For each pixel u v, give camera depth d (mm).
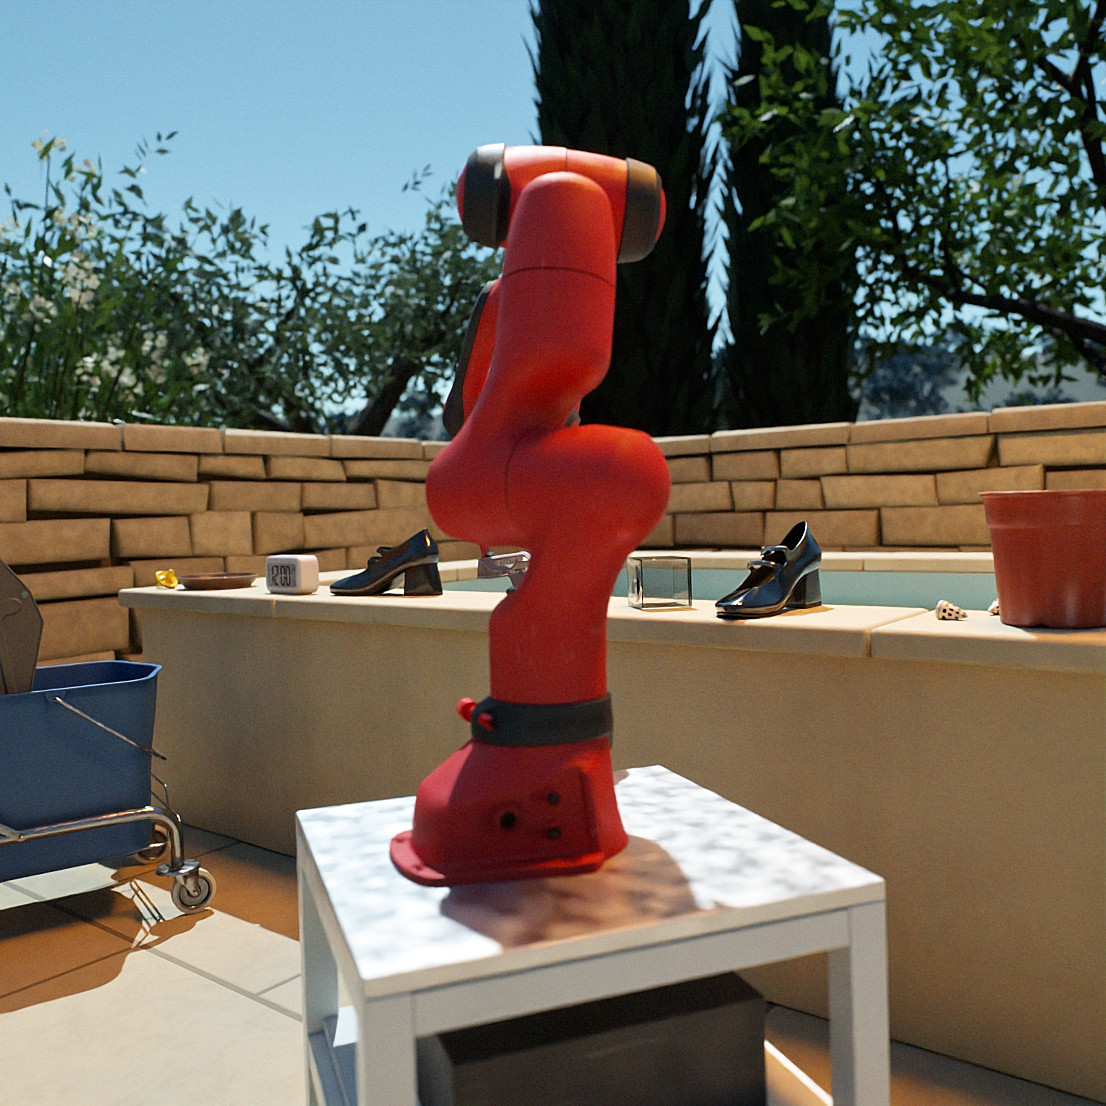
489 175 1008
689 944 775
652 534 4056
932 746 1218
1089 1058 1123
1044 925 1147
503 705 913
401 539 3681
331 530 3432
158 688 2293
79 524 2758
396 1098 695
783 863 881
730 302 8298
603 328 937
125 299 4335
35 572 2716
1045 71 5367
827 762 1301
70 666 1913
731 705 1385
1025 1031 1163
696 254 7219
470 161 1029
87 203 5706
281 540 3269
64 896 1842
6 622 1622
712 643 1366
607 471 851
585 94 7082
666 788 1127
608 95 7014
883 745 1255
